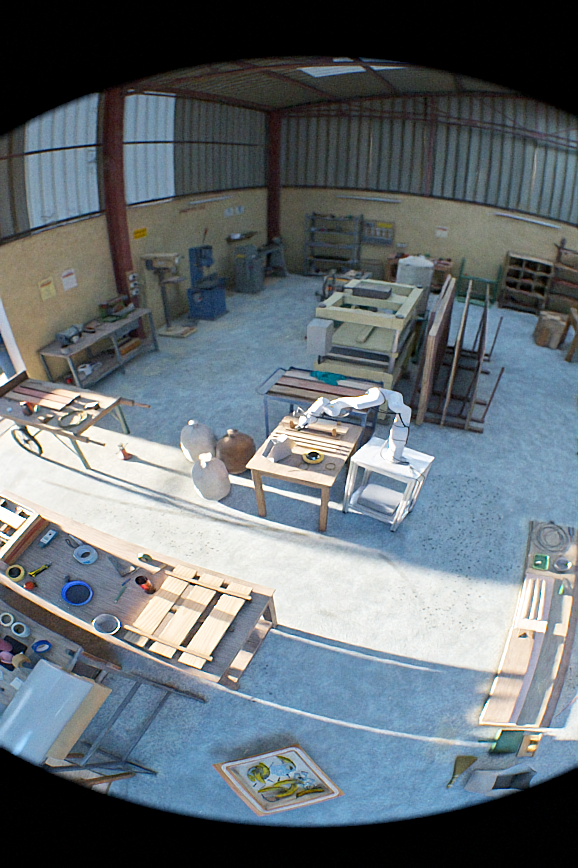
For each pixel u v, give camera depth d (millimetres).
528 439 4294
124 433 4241
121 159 3536
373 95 4901
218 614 1933
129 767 1556
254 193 6974
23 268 3538
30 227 3387
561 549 3083
